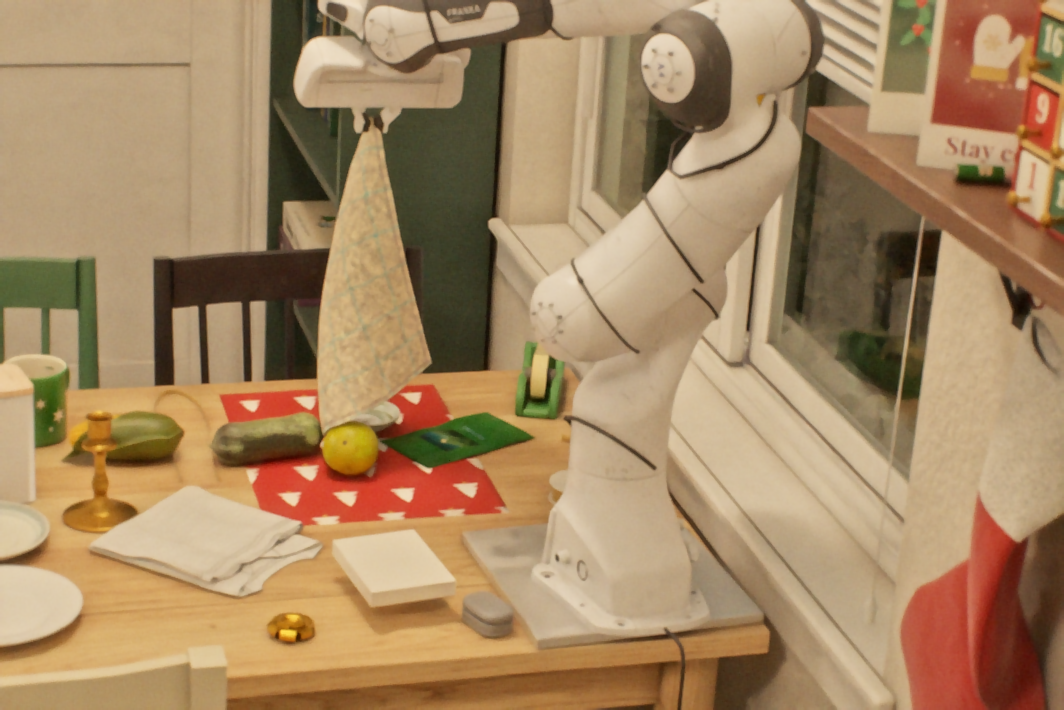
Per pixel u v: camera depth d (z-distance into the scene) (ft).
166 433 8.960
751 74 7.053
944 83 5.752
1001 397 6.466
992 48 5.686
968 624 5.989
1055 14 5.253
